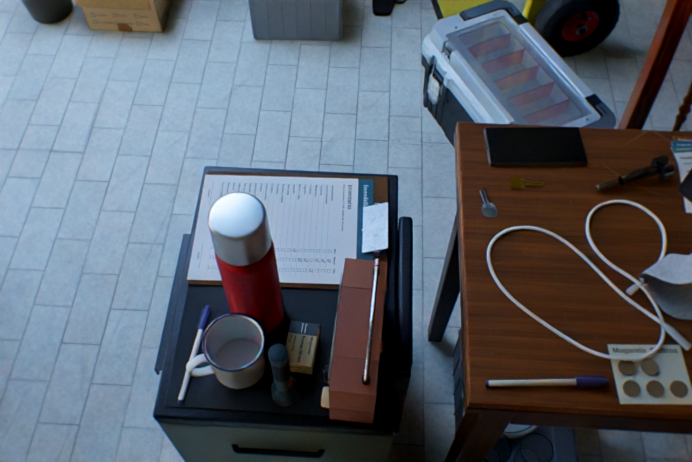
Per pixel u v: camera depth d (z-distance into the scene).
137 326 1.752
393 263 1.137
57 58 2.275
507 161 1.072
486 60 1.917
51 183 1.996
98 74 2.235
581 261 0.985
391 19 2.378
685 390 0.877
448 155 2.053
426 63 1.986
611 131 1.117
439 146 2.072
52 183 1.996
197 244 1.149
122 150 2.063
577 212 1.031
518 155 1.078
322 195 1.203
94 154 2.055
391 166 2.030
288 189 1.210
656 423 0.949
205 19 2.378
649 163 1.081
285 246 1.147
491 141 1.093
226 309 1.088
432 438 1.598
